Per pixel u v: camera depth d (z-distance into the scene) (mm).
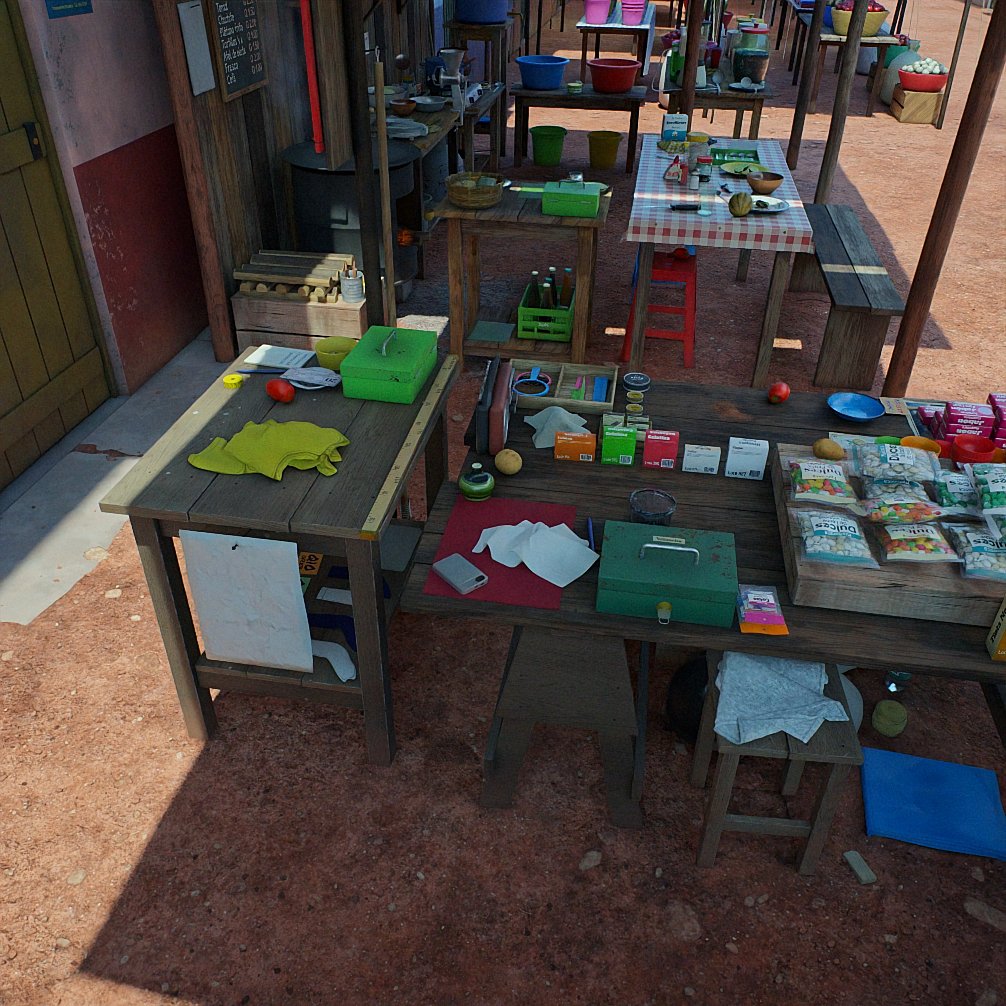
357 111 2130
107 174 3521
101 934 1871
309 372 2306
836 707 1851
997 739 2340
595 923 1904
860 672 2534
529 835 2081
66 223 3406
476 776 2217
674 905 1936
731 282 5076
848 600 1669
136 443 3518
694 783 2188
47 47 3103
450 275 3817
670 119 4645
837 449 1954
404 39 6411
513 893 1959
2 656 2538
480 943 1865
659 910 1932
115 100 3521
